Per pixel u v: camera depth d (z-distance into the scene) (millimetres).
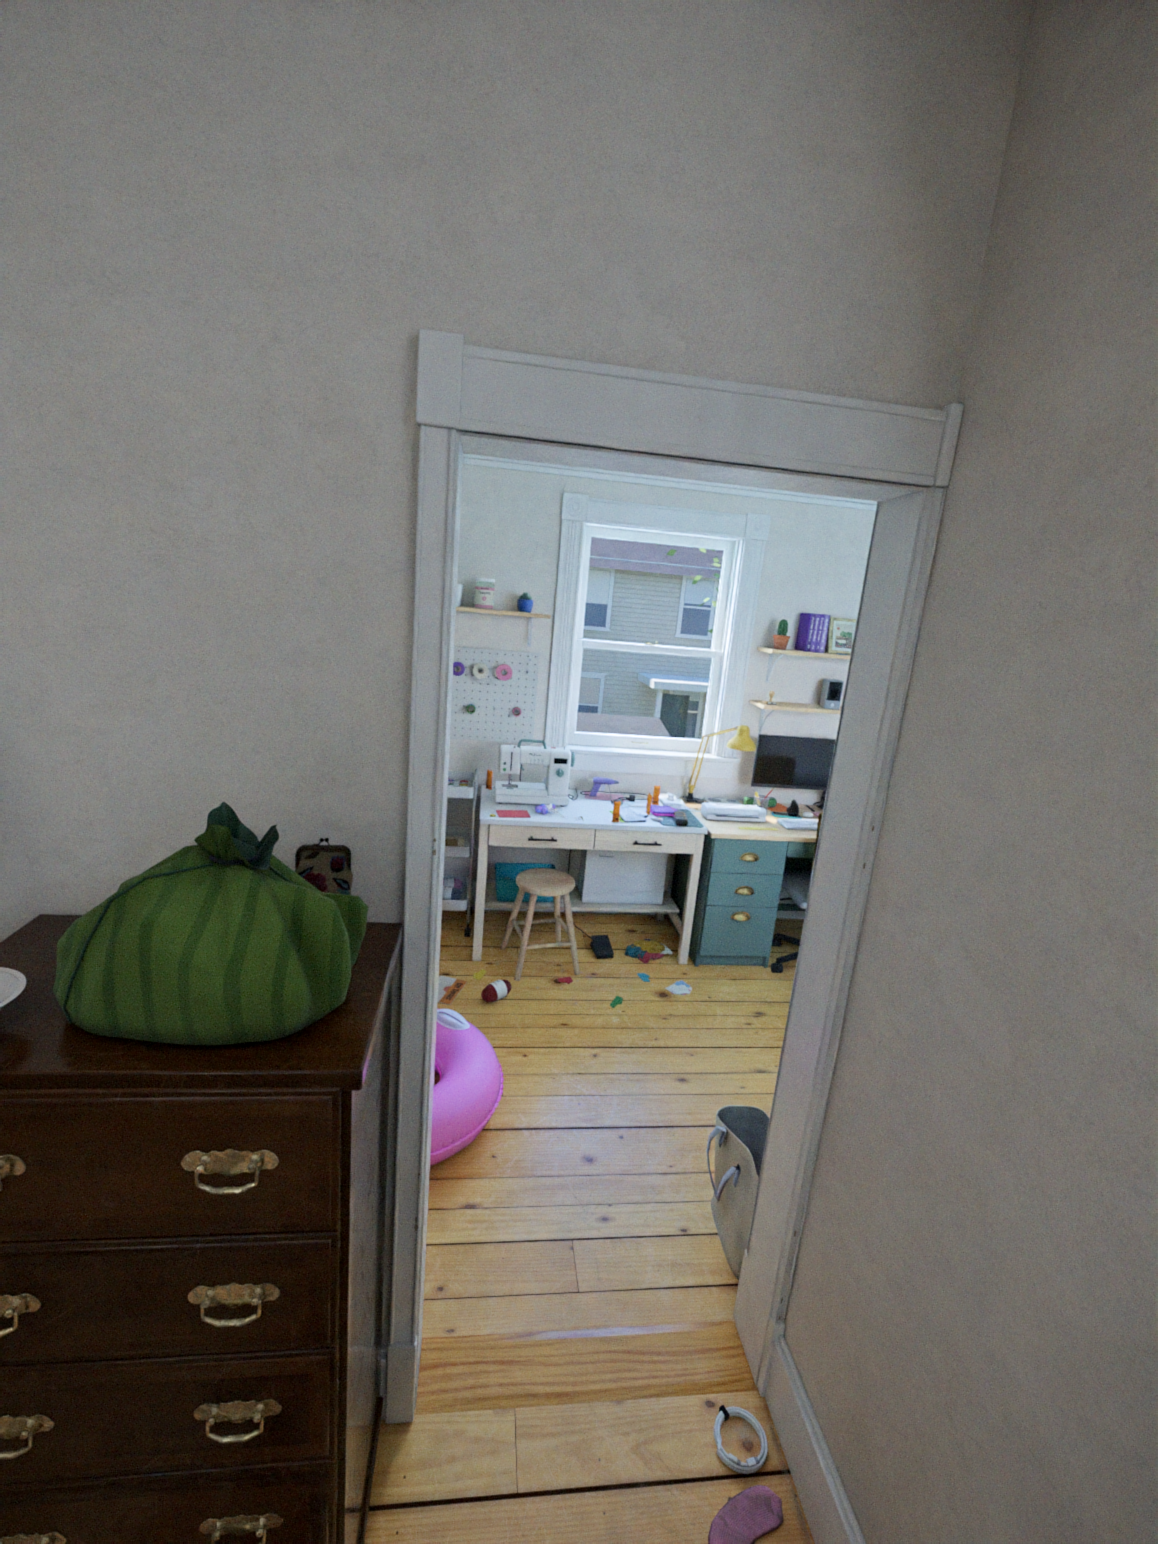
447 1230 1972
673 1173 2243
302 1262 897
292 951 853
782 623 3681
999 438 1061
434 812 1202
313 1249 893
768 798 3741
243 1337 914
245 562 1092
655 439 1105
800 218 1072
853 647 1403
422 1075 1325
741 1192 1916
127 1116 820
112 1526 961
